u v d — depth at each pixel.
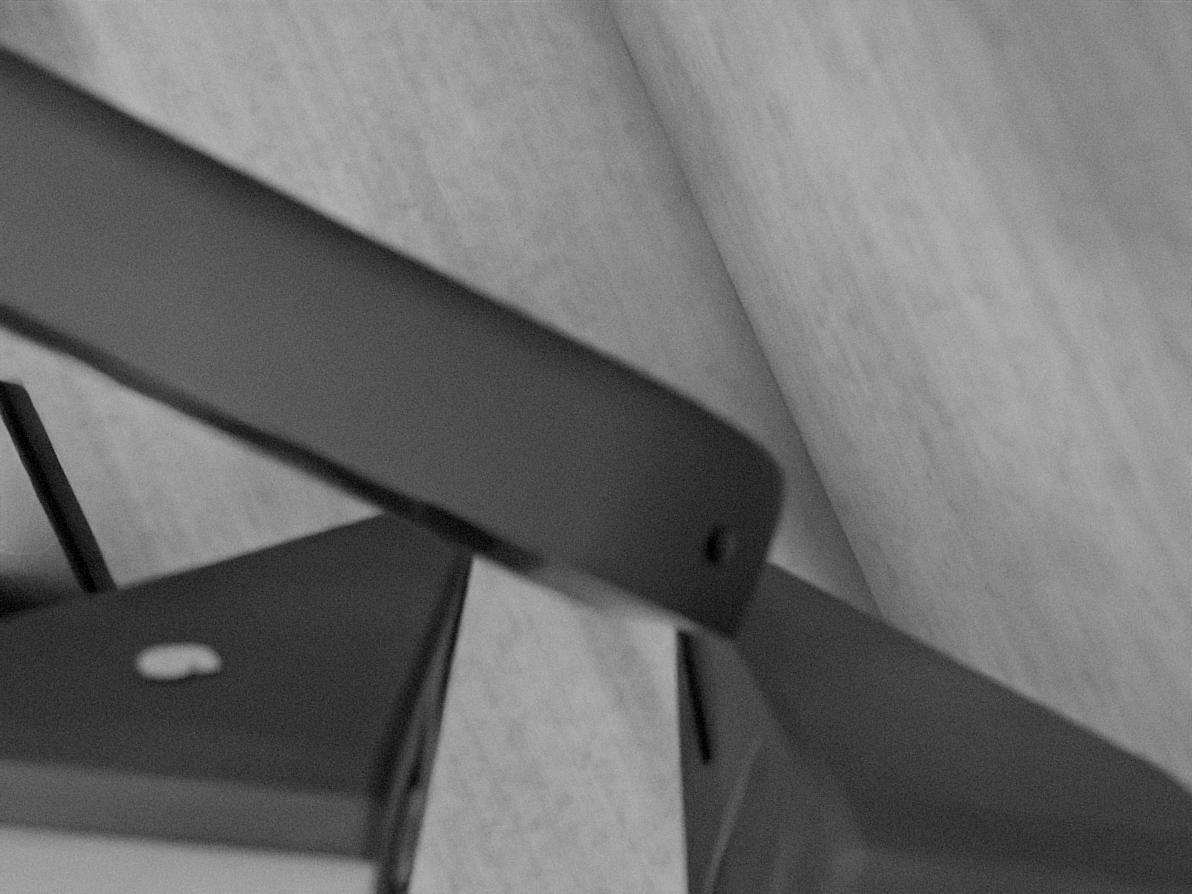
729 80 0.169
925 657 0.070
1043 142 0.102
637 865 0.201
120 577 0.188
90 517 0.188
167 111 0.195
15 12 0.191
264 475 0.194
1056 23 0.094
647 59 0.202
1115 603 0.126
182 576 0.062
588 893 0.199
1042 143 0.102
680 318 0.211
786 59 0.146
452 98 0.205
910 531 0.178
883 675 0.064
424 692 0.053
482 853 0.196
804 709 0.056
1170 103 0.085
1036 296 0.114
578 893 0.199
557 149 0.208
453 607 0.070
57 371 0.188
